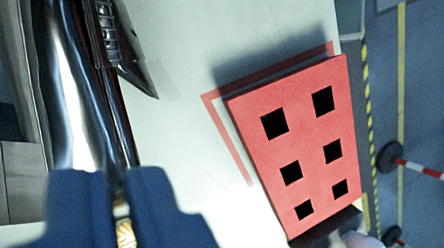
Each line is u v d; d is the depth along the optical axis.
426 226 2.392
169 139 0.229
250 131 0.226
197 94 0.222
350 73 1.141
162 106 0.214
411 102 1.439
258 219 0.330
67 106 0.135
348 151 0.299
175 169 0.246
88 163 0.157
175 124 0.226
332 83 0.243
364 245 0.335
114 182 0.178
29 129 0.127
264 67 0.239
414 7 1.138
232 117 0.225
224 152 0.261
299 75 0.222
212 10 0.198
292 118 0.240
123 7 0.141
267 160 0.250
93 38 0.128
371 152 1.479
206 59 0.213
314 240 0.364
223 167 0.269
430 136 1.696
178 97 0.216
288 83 0.221
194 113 0.229
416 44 1.249
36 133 0.129
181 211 0.052
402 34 1.178
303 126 0.251
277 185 0.272
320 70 0.230
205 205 0.281
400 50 1.218
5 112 0.149
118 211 0.239
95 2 0.124
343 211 0.393
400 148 1.542
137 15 0.179
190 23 0.196
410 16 1.152
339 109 0.262
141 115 0.210
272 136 0.249
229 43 0.215
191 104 0.224
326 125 0.264
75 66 0.127
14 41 0.106
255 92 0.211
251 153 0.237
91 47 0.129
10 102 0.170
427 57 1.328
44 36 0.113
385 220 1.959
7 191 0.132
